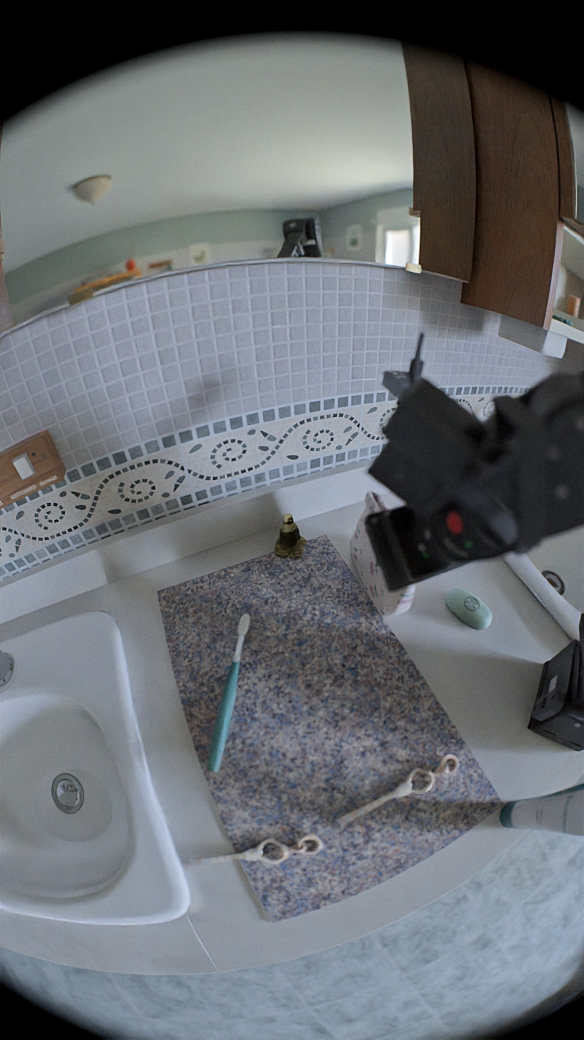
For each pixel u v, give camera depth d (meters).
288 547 0.458
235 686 0.318
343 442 0.454
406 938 0.461
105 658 0.329
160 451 0.351
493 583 0.410
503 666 0.326
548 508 0.133
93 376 0.254
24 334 0.183
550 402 0.119
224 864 0.198
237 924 0.151
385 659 0.345
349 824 0.226
